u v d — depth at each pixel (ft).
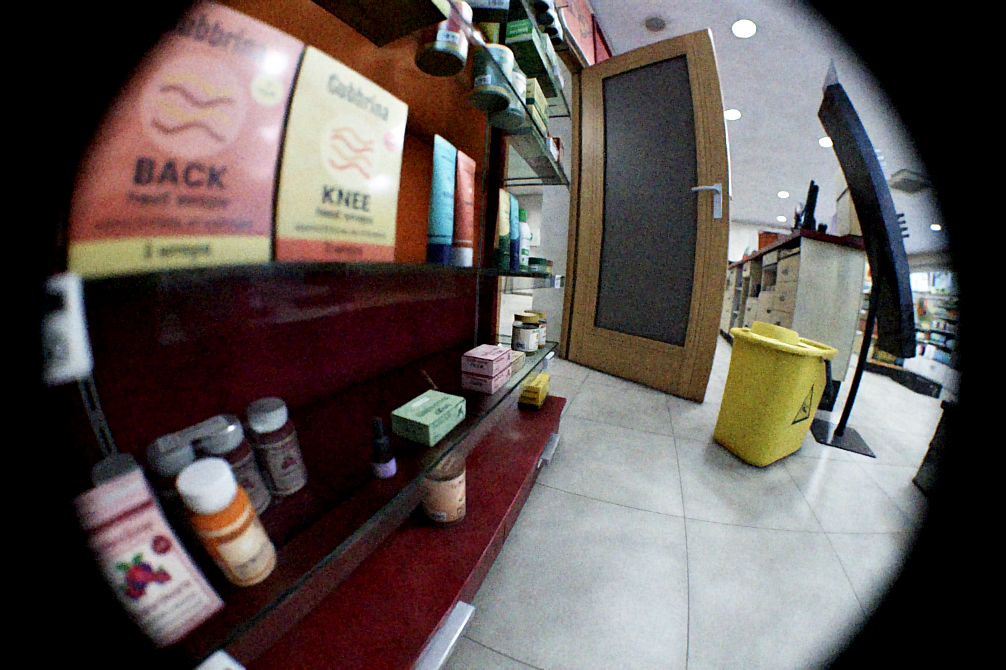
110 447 0.413
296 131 0.405
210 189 0.295
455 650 0.970
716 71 2.738
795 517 1.535
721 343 9.533
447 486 1.281
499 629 1.111
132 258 0.203
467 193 1.108
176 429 0.672
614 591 1.321
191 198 0.270
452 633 0.833
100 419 0.384
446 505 1.308
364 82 0.504
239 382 0.949
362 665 0.578
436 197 0.950
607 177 4.932
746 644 0.743
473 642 1.025
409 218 1.860
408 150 1.681
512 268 1.734
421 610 0.861
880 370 5.725
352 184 0.581
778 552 1.274
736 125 8.170
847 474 1.798
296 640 0.587
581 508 2.094
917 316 6.176
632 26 4.902
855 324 2.928
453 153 0.999
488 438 2.277
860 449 2.118
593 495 2.244
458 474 1.304
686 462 2.620
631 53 3.724
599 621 1.131
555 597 1.317
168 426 0.641
